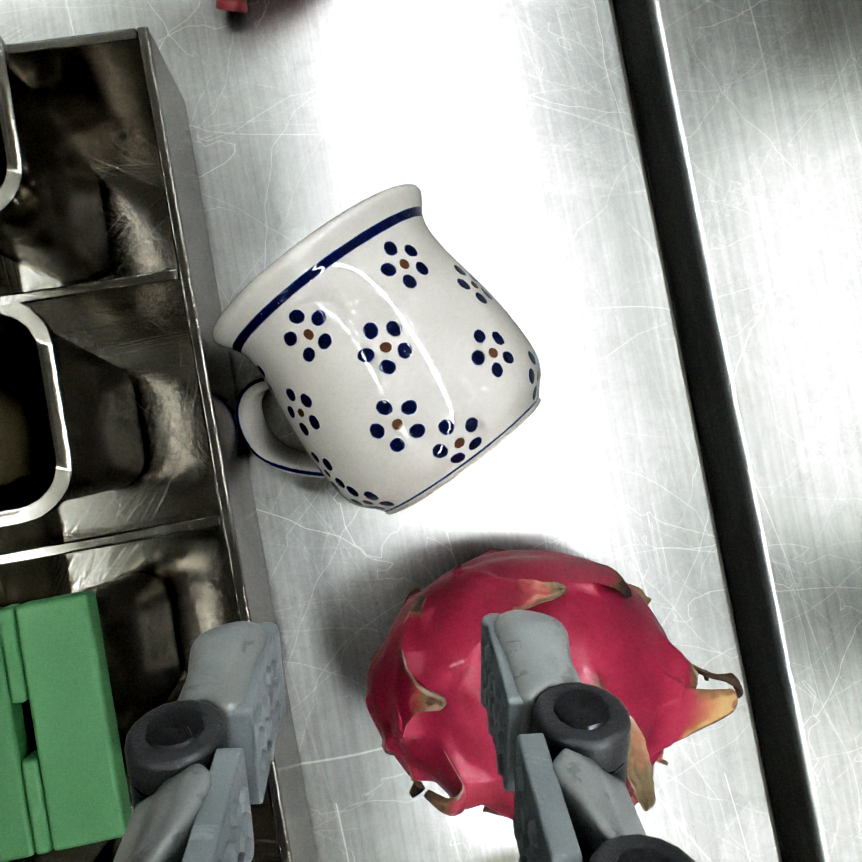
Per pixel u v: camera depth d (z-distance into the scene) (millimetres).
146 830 90
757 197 340
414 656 250
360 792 314
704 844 323
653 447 330
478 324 248
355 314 239
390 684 254
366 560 319
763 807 326
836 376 338
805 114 343
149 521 303
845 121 345
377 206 242
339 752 314
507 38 335
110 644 226
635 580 327
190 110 324
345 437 246
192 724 103
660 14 341
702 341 350
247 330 251
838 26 347
